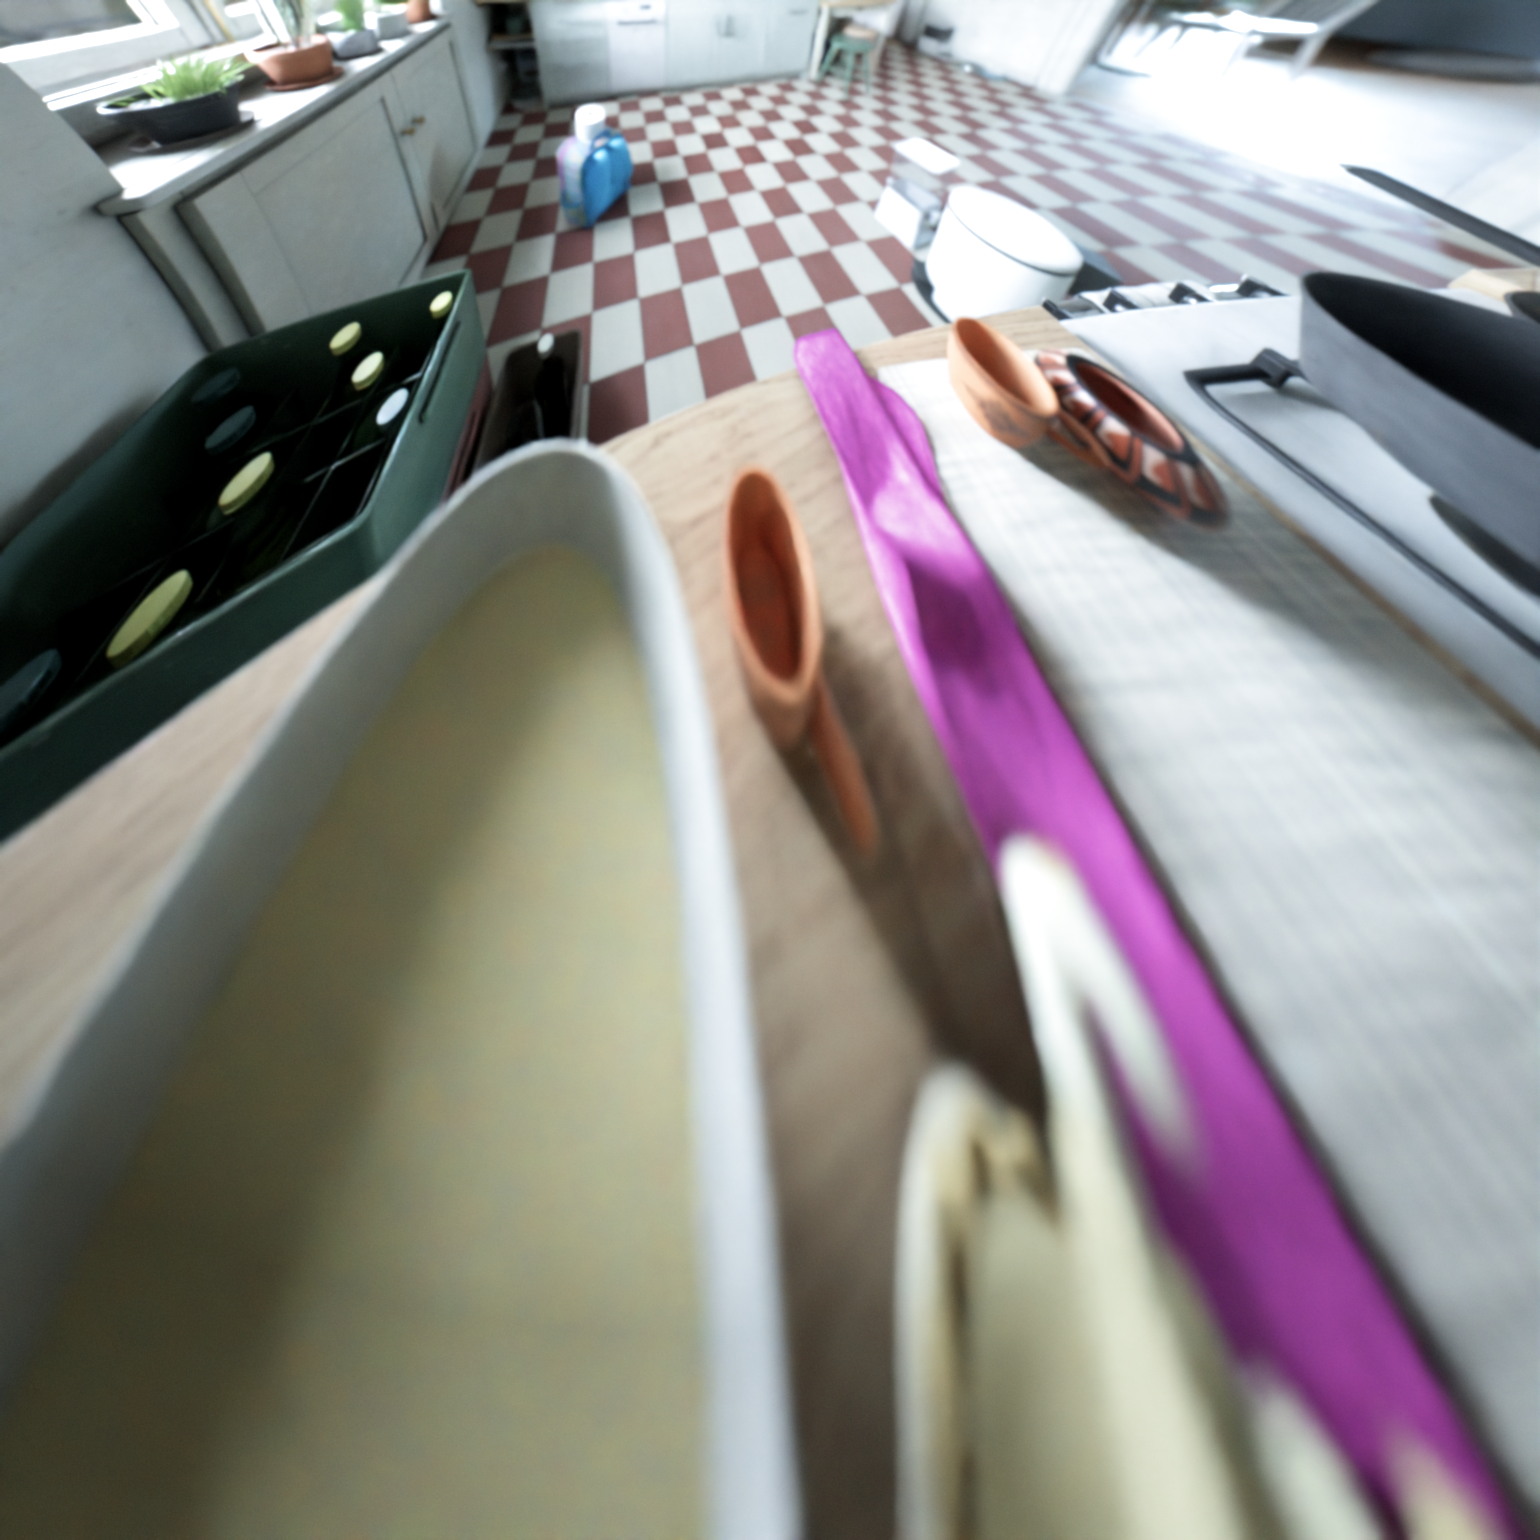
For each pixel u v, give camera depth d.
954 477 0.333
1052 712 0.266
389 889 0.201
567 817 0.204
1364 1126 0.235
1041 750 0.261
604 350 1.104
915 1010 0.226
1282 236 1.737
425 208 1.316
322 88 0.921
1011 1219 0.191
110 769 0.271
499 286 1.278
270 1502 0.167
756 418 0.348
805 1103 0.217
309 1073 0.188
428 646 0.231
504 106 2.415
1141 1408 0.137
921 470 0.332
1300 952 0.251
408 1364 0.171
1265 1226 0.218
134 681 0.486
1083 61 2.674
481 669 0.225
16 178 0.562
